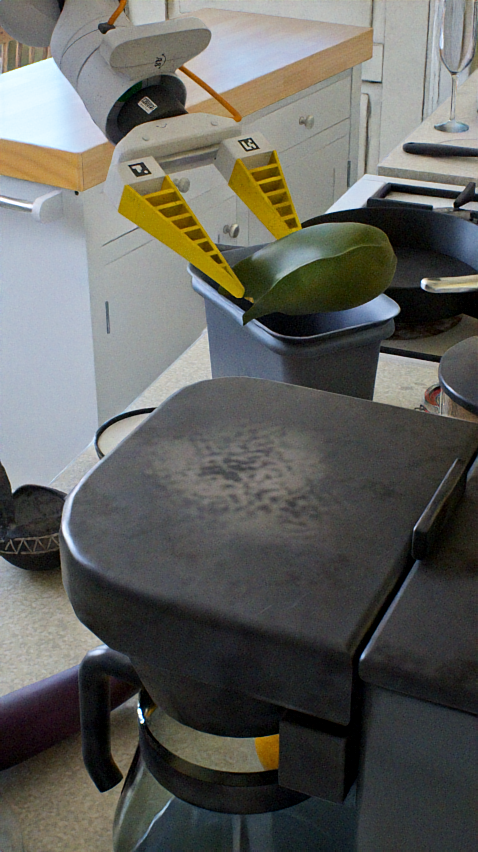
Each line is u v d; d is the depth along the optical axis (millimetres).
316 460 579
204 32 985
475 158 1972
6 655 948
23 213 2180
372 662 458
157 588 496
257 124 2510
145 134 971
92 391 2268
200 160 1004
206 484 562
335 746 486
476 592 492
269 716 565
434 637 469
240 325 1160
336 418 613
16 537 1002
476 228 1546
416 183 1902
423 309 1406
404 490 556
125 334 2302
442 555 514
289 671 476
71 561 520
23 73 2467
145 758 620
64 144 2065
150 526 533
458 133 2087
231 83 2389
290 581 499
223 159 1005
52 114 2217
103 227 2163
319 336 1096
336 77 2741
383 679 458
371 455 582
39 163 2079
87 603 519
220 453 585
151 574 504
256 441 594
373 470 571
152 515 541
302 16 3524
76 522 536
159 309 2385
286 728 493
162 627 494
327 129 2767
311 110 2684
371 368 1162
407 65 3464
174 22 974
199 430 603
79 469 1178
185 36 977
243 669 486
